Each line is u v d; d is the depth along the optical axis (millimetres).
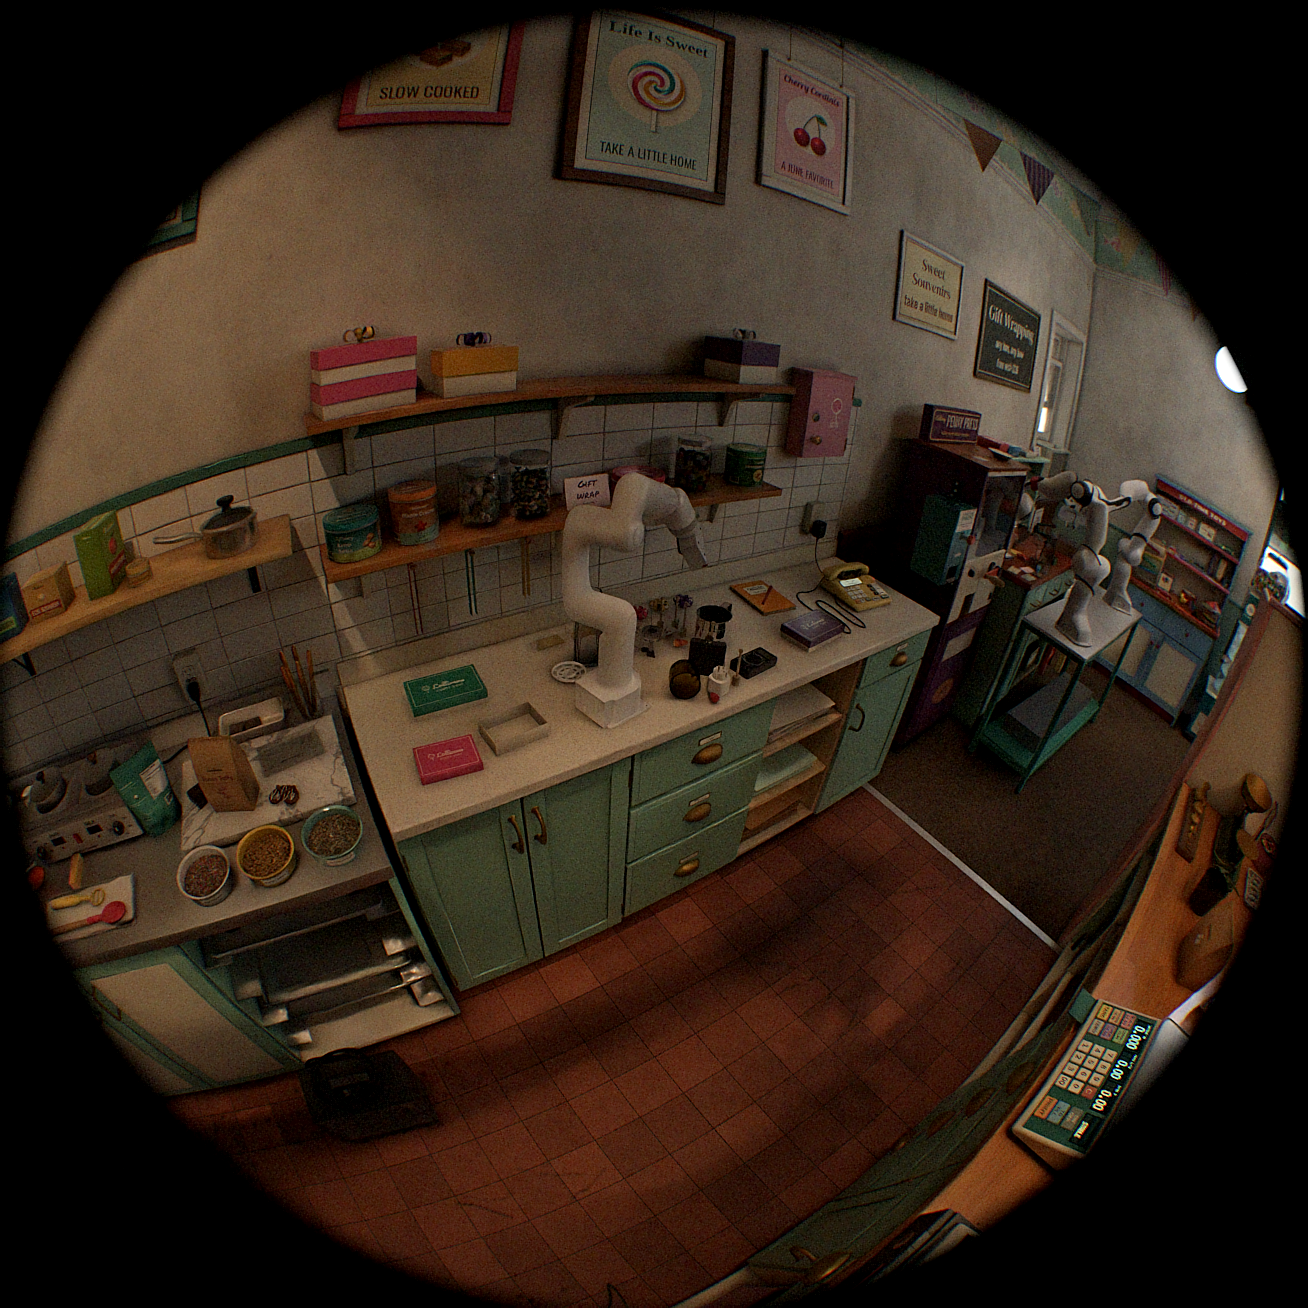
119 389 729
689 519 1406
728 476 1712
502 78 783
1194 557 2816
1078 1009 710
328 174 756
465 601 1545
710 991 1707
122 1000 717
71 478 734
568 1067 1450
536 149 967
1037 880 2041
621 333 1388
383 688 1449
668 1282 851
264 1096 1125
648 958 1805
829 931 1907
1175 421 2634
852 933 1896
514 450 1403
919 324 1948
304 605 1274
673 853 1749
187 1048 887
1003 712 3055
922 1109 1286
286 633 1276
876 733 2211
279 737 1213
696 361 1556
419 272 1025
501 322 1204
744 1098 1383
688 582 1966
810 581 2135
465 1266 828
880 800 2461
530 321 1242
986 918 1907
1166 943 794
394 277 1000
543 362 1322
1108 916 1487
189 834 927
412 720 1357
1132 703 3218
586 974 1737
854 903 2008
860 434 2103
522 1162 1162
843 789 2295
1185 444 2625
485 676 1525
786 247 1478
